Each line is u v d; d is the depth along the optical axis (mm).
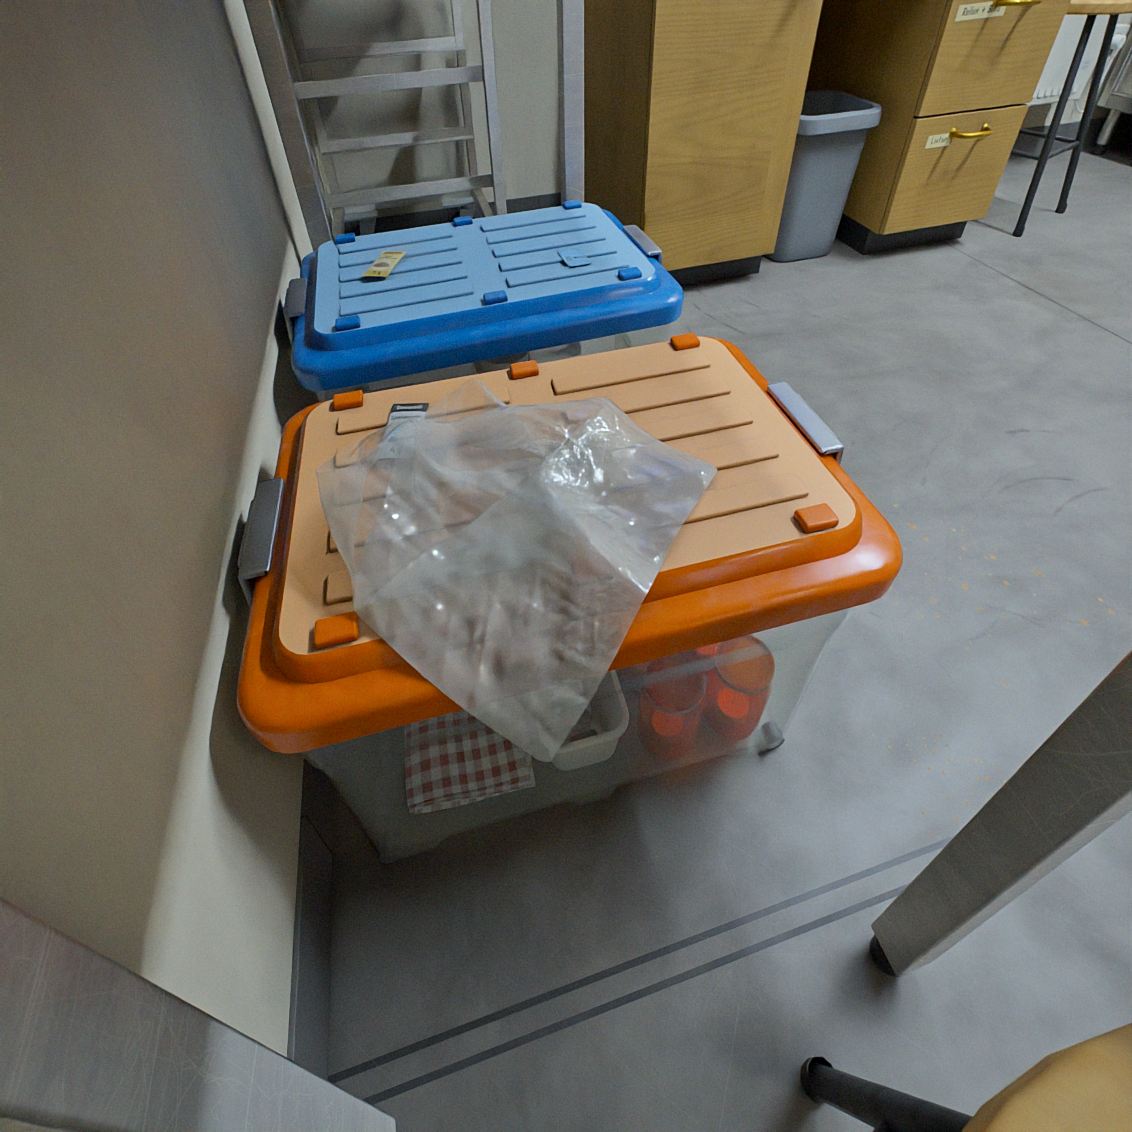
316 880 570
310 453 562
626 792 667
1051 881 593
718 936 571
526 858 624
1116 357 1247
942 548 900
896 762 680
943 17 1294
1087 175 2038
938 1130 298
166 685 377
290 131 940
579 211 977
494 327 757
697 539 468
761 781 670
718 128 1289
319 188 1007
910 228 1577
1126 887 587
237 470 572
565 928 580
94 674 310
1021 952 554
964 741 694
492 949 570
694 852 622
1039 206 1854
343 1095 365
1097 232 1700
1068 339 1303
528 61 1606
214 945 379
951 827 630
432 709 418
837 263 1616
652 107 1228
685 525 479
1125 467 1010
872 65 1500
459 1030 529
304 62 1395
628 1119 487
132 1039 191
